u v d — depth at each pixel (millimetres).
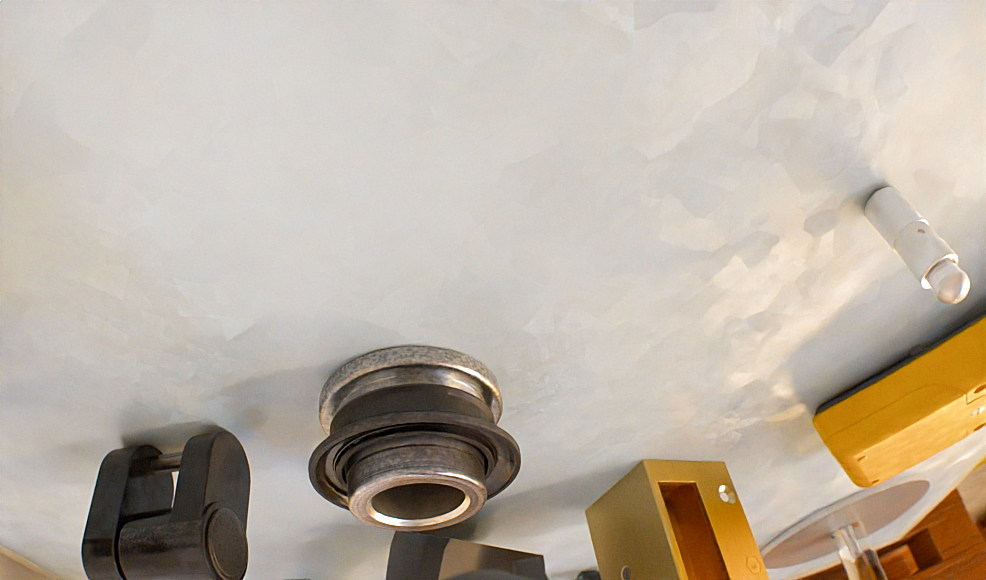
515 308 149
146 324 136
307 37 94
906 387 187
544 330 157
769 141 122
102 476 157
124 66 91
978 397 178
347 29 94
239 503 165
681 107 113
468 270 138
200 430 171
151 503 163
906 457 208
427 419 136
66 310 129
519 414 185
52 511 204
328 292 137
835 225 143
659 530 202
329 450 146
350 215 122
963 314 188
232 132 104
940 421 186
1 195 103
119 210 112
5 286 120
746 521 216
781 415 216
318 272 132
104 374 147
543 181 123
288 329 144
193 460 155
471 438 147
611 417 194
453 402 151
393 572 210
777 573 431
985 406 187
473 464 147
